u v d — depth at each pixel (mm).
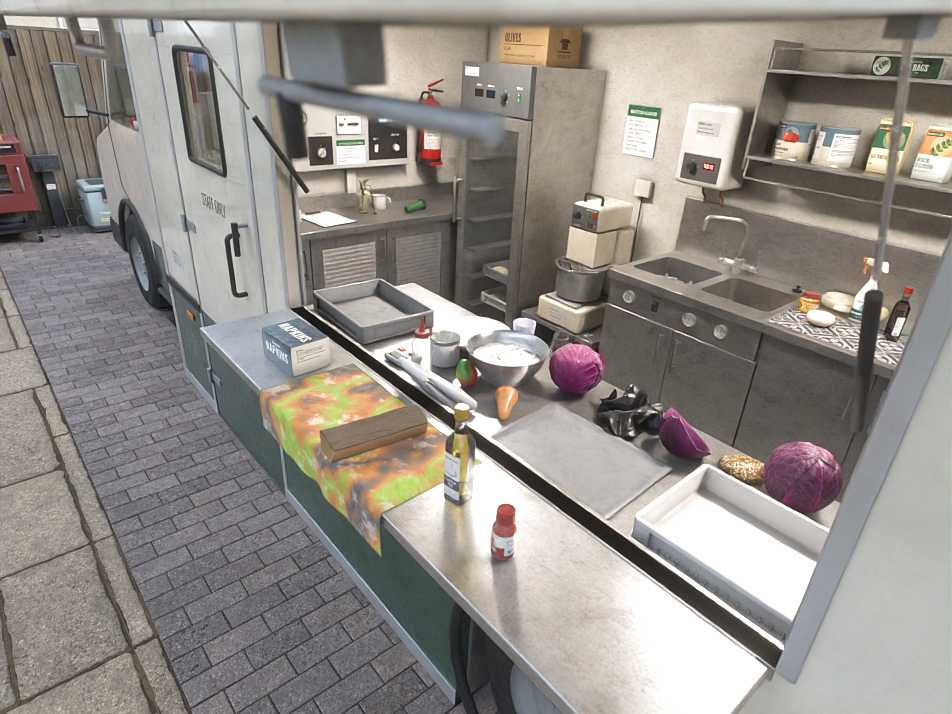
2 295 4451
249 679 1908
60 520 2469
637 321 2967
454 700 1859
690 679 902
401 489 1248
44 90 5627
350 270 3505
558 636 955
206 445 2980
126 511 2538
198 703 1832
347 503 1287
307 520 2509
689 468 1538
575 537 1156
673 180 3270
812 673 886
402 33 3616
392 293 2391
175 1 346
